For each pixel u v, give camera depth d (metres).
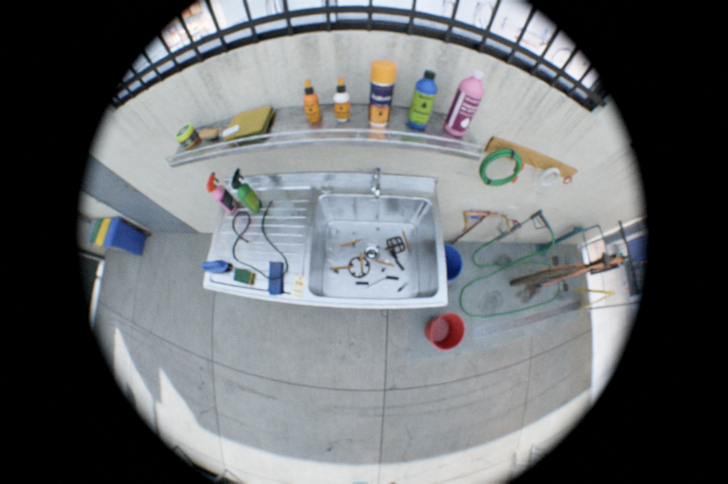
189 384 1.211
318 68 0.450
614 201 0.791
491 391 1.315
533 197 1.007
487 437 1.098
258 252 0.876
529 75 0.355
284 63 0.417
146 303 1.465
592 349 1.314
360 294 1.093
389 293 1.098
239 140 0.483
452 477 0.924
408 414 1.282
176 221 1.515
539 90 0.378
